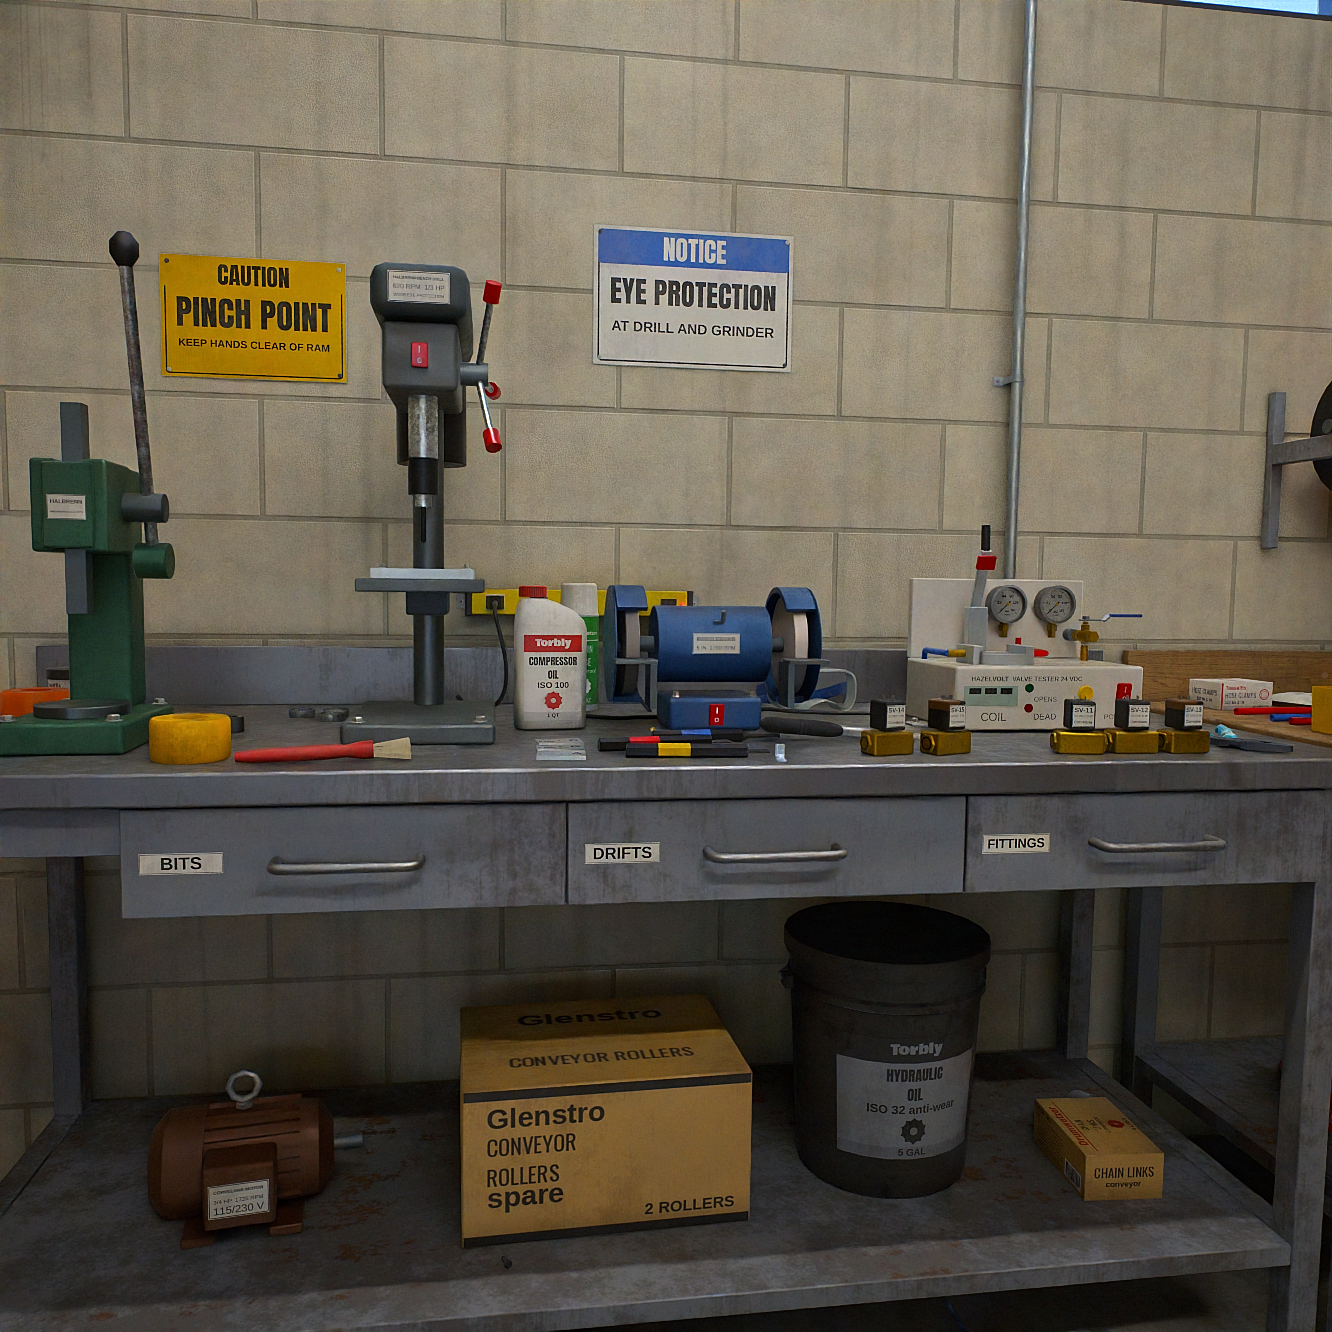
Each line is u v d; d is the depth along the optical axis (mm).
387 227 1885
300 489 1899
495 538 1955
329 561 1916
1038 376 2083
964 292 2048
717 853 1304
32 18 1777
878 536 2061
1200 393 2135
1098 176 2068
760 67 1958
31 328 1815
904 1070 1594
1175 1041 2242
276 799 1245
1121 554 2138
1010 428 2045
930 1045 1595
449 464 1762
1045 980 2187
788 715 1841
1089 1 2038
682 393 1984
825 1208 1599
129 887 1241
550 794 1292
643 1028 1688
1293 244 2139
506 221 1914
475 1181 1485
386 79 1866
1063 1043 2135
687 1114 1533
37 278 1810
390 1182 1653
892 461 2053
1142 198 2085
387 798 1264
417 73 1872
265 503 1892
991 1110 1906
